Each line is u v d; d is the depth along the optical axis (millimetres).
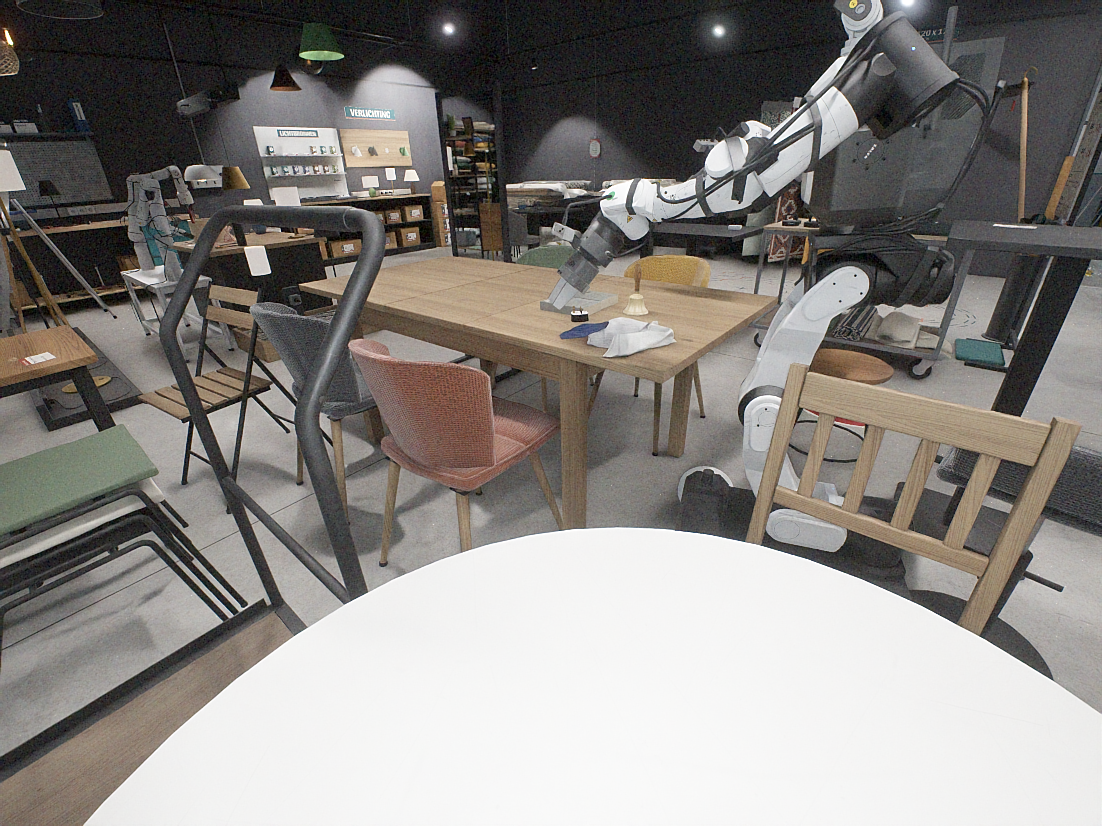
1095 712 385
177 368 932
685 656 455
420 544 1692
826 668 438
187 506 1918
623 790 355
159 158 5607
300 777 367
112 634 1363
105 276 5522
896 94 713
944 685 417
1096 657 1202
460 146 2666
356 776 367
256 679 442
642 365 1136
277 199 4119
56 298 4986
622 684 432
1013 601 1381
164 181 5708
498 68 8714
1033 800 333
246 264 3957
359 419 2580
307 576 1564
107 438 1245
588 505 1866
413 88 7858
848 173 899
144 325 4066
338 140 7175
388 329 1881
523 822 338
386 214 7769
